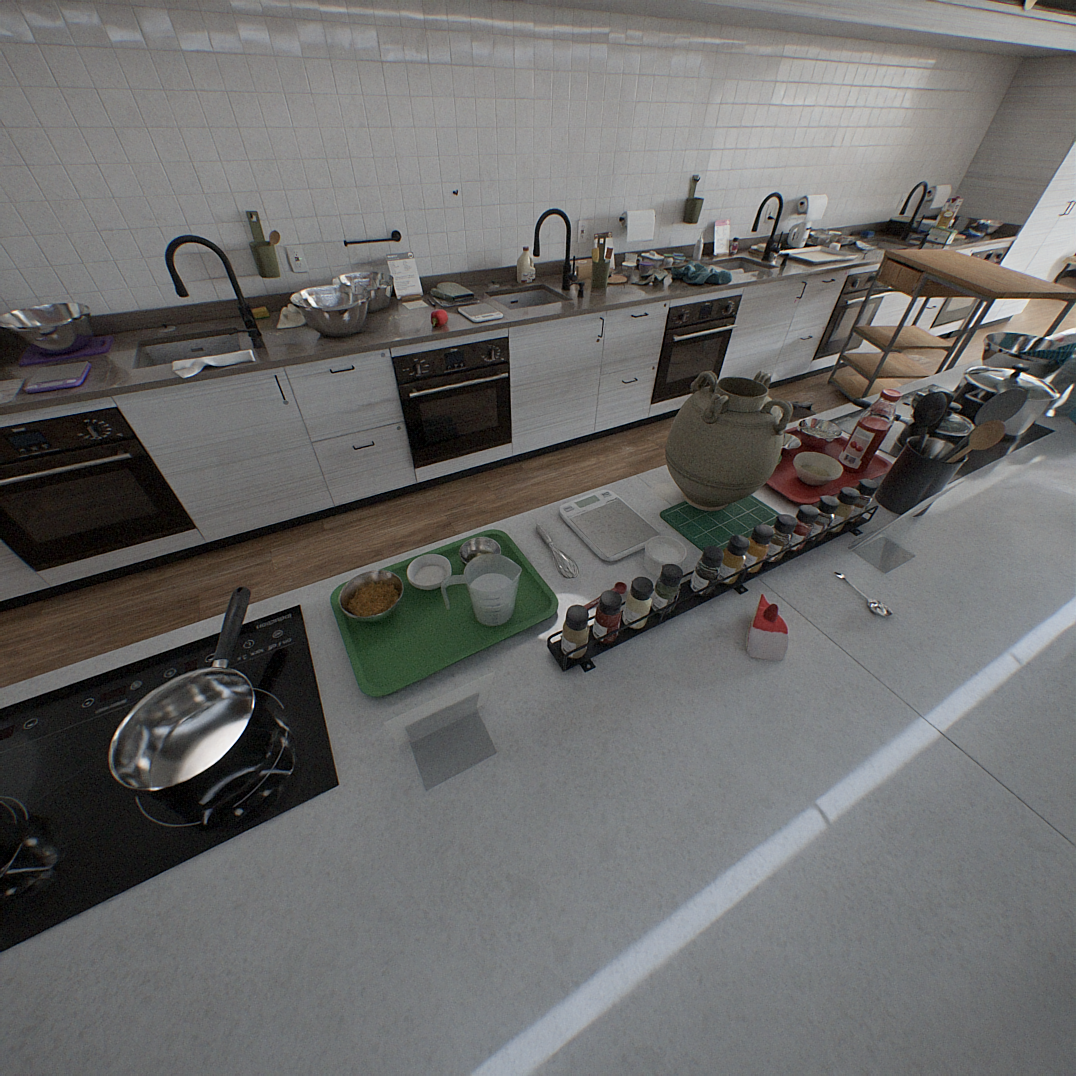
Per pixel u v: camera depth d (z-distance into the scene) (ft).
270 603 3.114
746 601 3.184
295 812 2.201
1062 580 3.369
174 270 6.145
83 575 6.902
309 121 6.679
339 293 7.237
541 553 3.497
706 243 11.089
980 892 2.011
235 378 6.317
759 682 2.735
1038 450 4.671
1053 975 1.821
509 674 2.750
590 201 9.259
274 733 2.461
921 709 2.625
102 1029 1.680
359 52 6.506
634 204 9.730
